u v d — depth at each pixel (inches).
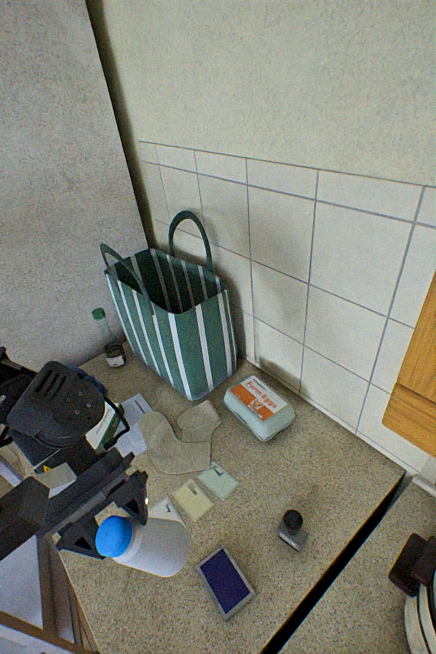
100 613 21.50
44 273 33.78
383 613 20.18
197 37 22.29
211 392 34.75
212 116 24.65
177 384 34.05
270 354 33.57
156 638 20.30
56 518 13.30
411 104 15.17
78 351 40.28
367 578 21.56
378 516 29.10
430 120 14.93
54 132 29.07
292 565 22.49
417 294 18.89
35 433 12.85
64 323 37.54
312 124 19.15
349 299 22.71
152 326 30.82
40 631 33.93
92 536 14.45
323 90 17.79
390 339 21.74
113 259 37.85
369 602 20.64
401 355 21.69
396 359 22.14
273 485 26.73
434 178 15.88
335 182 19.40
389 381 23.51
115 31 28.35
